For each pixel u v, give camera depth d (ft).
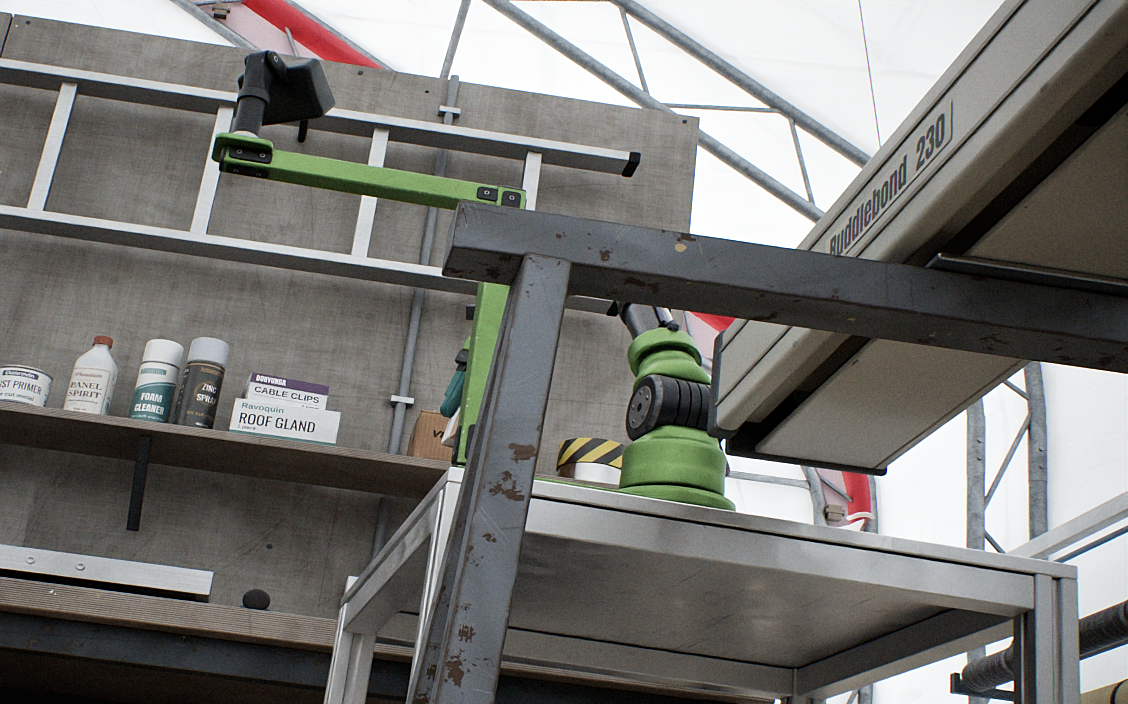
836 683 6.152
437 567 4.586
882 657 5.795
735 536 4.798
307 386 9.279
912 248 3.629
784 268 3.556
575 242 3.521
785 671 6.487
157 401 9.277
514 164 10.636
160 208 10.210
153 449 9.217
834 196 26.331
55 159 9.933
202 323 9.932
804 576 4.812
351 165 5.950
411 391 9.914
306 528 9.493
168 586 6.948
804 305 3.572
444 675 2.925
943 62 22.524
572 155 10.353
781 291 3.532
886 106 23.917
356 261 9.827
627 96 24.954
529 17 25.200
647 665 6.392
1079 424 22.537
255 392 9.192
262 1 31.974
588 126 10.819
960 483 26.085
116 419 8.897
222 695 8.112
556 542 4.753
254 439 8.944
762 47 24.614
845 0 22.770
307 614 9.292
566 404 9.999
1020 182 3.502
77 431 9.056
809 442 4.768
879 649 5.831
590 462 9.251
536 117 10.800
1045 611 4.882
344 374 9.907
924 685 25.968
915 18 22.220
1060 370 23.337
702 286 3.537
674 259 3.533
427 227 10.310
